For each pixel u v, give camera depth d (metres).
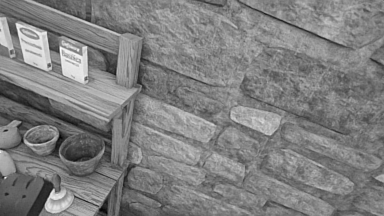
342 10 0.434
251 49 0.528
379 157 0.607
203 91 0.630
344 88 0.518
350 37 0.456
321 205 0.762
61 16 0.545
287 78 0.536
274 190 0.775
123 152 0.784
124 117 0.666
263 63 0.533
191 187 0.910
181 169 0.847
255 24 0.495
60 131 0.838
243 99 0.612
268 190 0.781
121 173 0.801
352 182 0.674
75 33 0.563
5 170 0.649
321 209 0.770
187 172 0.848
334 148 0.618
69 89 0.516
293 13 0.459
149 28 0.553
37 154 0.750
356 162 0.626
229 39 0.522
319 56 0.499
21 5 0.556
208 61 0.565
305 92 0.545
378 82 0.497
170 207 1.034
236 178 0.796
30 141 0.737
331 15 0.443
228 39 0.522
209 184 0.868
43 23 0.570
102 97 0.529
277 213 0.842
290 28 0.481
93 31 0.547
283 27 0.484
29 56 0.537
